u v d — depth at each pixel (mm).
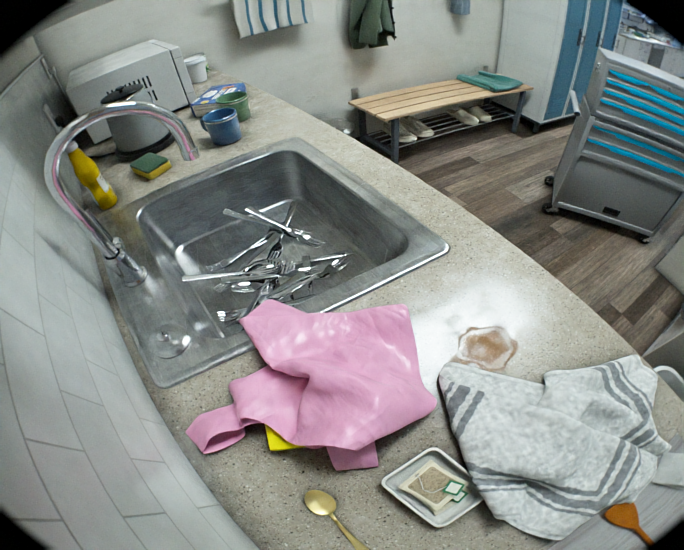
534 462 366
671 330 1232
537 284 575
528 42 1762
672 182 1297
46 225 474
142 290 609
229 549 296
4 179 362
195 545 252
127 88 736
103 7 796
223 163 810
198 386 505
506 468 370
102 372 397
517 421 414
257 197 908
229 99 917
